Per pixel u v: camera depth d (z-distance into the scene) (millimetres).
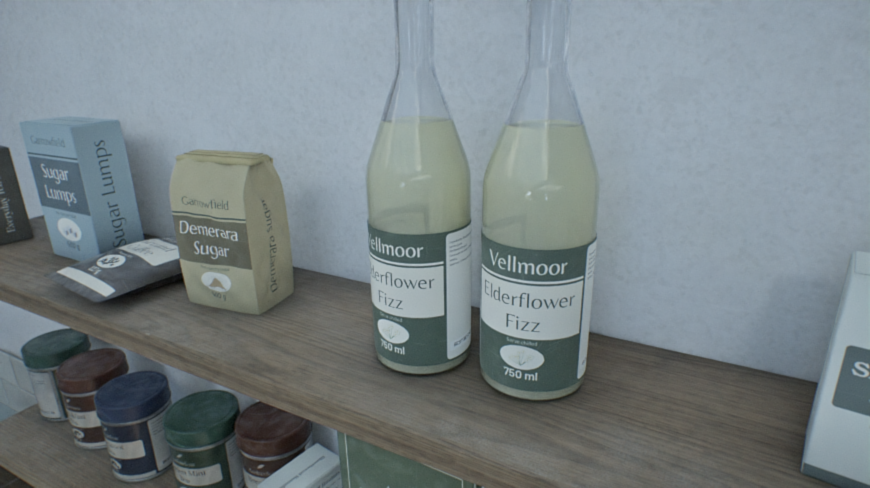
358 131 550
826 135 366
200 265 536
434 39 481
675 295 446
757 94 377
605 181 446
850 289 283
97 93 741
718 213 412
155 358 502
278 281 555
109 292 542
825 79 357
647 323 464
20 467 775
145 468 737
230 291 531
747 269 414
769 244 402
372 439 389
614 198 446
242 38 588
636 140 425
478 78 472
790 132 375
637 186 435
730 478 322
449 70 483
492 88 469
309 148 588
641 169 429
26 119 850
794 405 384
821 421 309
